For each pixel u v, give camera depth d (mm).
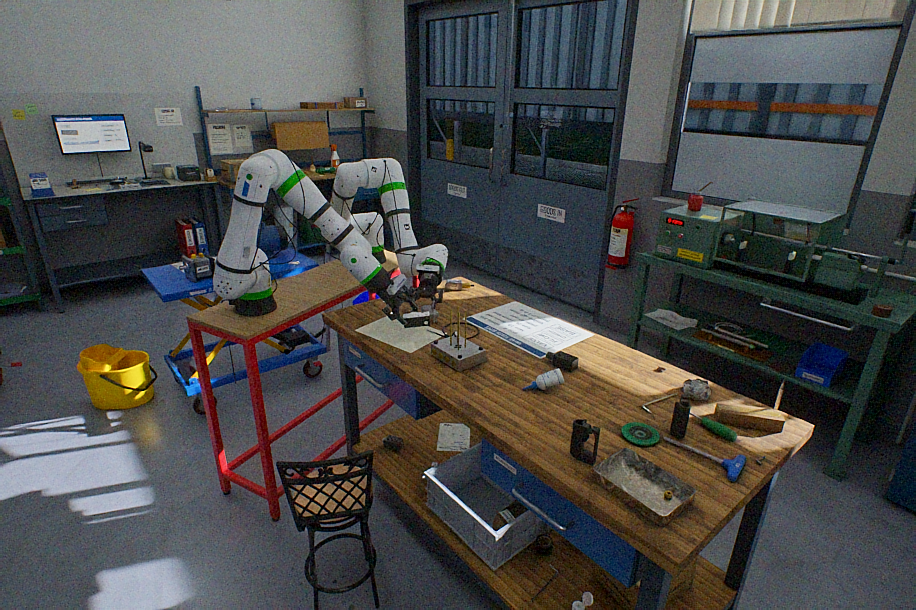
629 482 1279
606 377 1745
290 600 1918
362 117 5953
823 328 2966
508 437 1438
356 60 5755
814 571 2072
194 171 4632
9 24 3949
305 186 1919
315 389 3239
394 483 2179
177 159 4906
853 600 1956
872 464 2674
